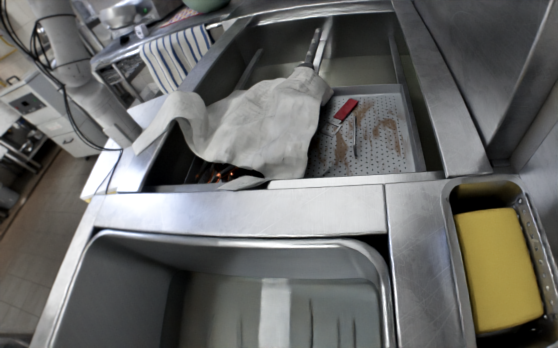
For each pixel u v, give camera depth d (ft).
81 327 0.499
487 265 0.565
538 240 0.568
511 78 0.717
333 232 0.751
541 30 0.526
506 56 0.724
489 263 0.567
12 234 2.771
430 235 0.745
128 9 2.043
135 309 0.814
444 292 0.639
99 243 0.679
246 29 2.087
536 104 0.760
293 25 2.150
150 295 0.947
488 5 0.768
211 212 0.776
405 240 0.736
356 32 2.305
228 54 2.046
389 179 0.984
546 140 0.692
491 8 0.753
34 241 2.802
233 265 0.959
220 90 1.961
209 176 1.158
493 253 0.582
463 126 1.028
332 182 0.975
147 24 2.552
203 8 2.180
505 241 0.600
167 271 1.112
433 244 0.727
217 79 1.897
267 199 0.816
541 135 0.808
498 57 0.777
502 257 0.574
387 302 0.626
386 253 1.749
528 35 0.582
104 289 0.665
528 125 0.854
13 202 3.284
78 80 1.049
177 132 1.399
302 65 1.593
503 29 0.707
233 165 1.141
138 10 2.313
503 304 0.503
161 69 2.366
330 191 0.839
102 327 0.595
